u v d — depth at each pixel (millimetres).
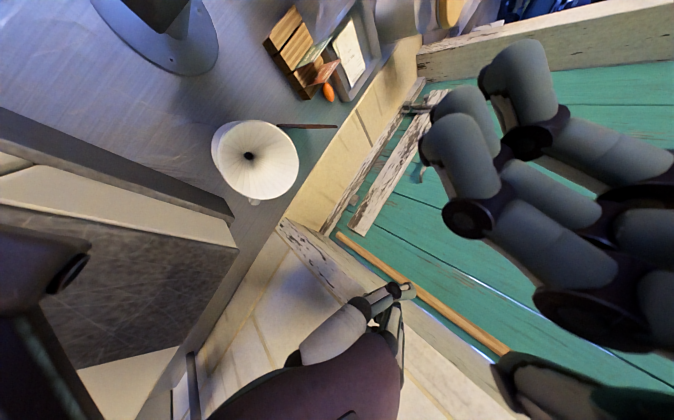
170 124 202
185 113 207
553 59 340
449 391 153
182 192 194
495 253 297
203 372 350
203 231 158
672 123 232
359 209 478
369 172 533
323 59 295
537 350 229
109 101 162
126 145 183
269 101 273
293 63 247
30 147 101
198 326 356
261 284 354
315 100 331
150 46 162
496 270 288
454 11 277
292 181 265
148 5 90
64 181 104
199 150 235
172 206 164
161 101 188
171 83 188
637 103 261
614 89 284
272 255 370
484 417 135
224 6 190
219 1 185
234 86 231
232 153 211
